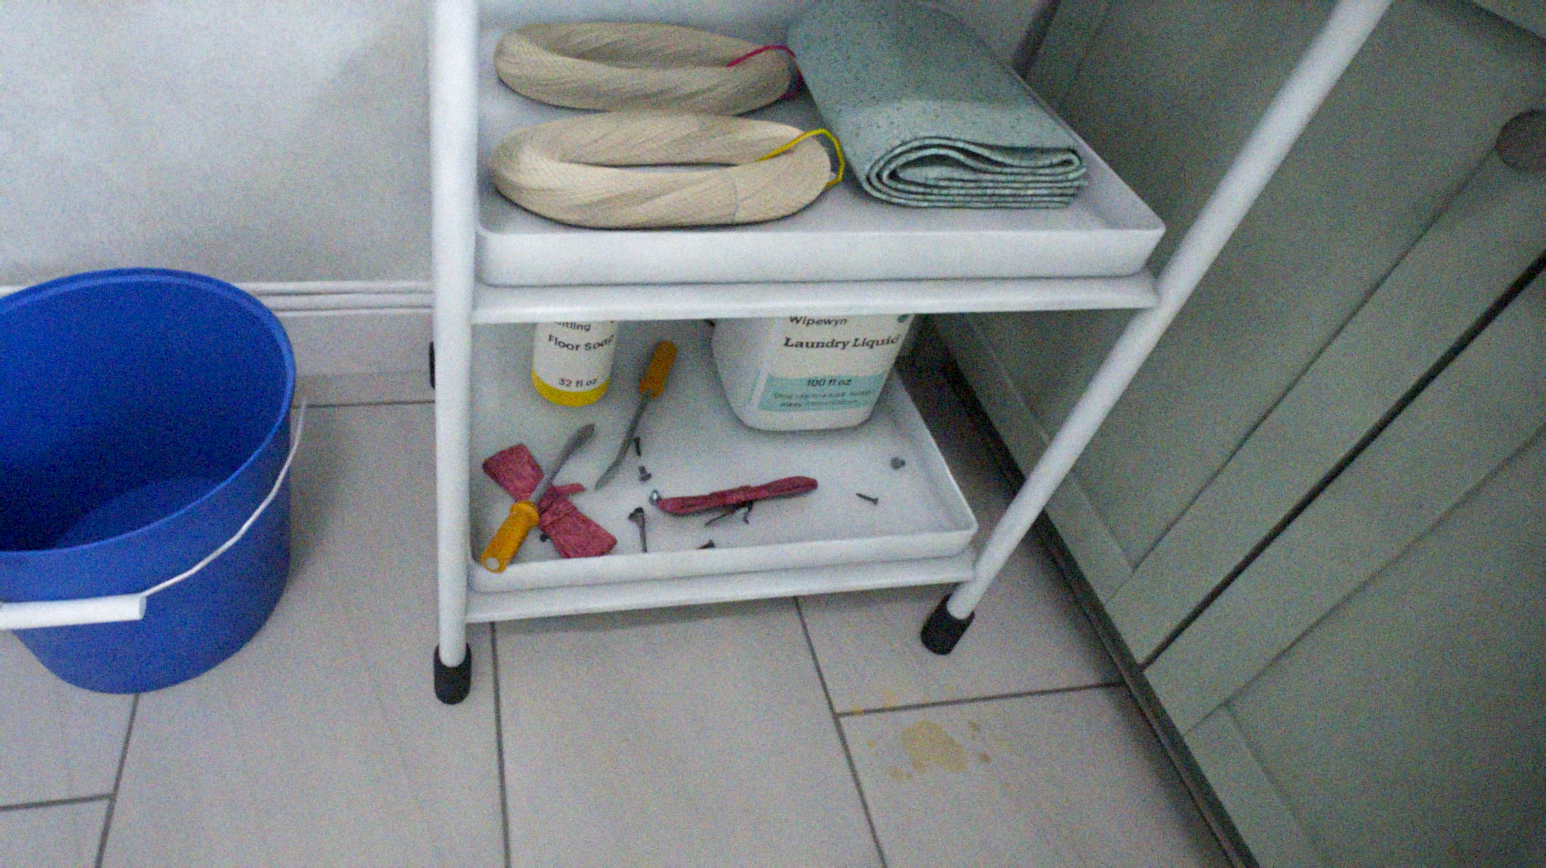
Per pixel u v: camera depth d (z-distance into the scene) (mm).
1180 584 751
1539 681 513
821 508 853
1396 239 585
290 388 726
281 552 825
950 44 723
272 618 855
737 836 758
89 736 760
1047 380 920
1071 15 867
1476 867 546
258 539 752
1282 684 670
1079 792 816
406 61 858
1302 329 650
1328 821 637
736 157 649
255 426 884
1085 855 777
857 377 876
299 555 906
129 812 722
